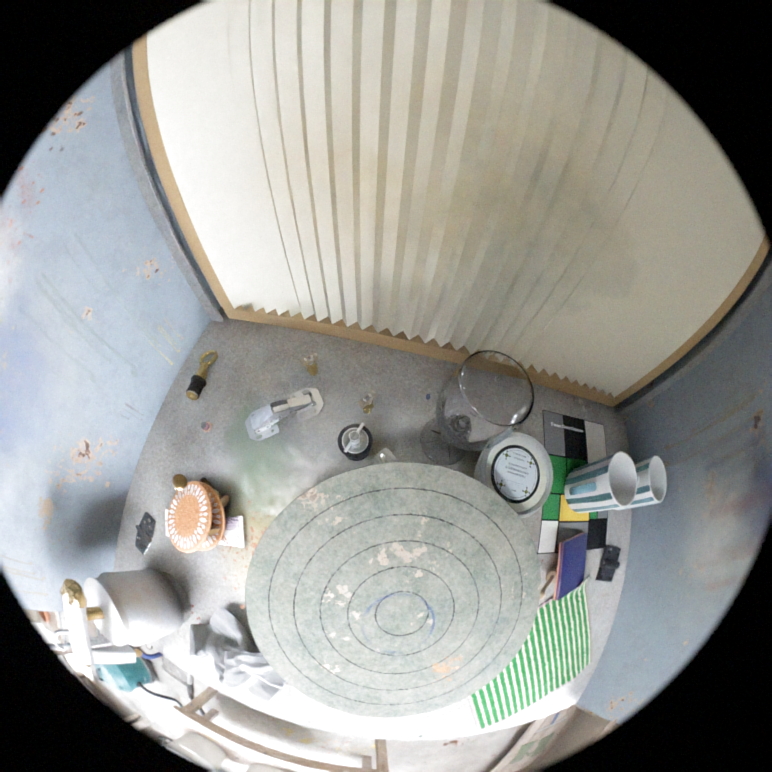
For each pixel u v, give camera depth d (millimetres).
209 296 384
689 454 170
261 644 135
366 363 402
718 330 119
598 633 161
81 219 104
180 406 352
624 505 195
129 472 274
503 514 207
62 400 145
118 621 80
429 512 210
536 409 371
